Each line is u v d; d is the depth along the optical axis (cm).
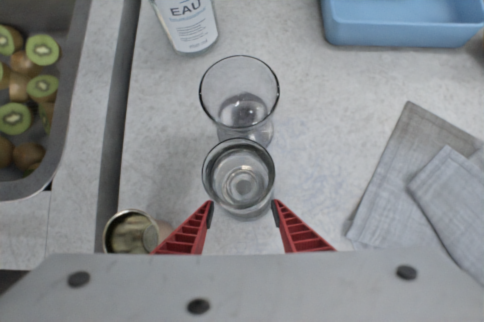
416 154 27.0
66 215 27.5
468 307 6.3
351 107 28.5
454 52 29.4
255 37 30.7
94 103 30.0
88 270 8.2
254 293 7.3
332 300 6.9
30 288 7.2
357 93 28.8
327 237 26.0
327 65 29.6
